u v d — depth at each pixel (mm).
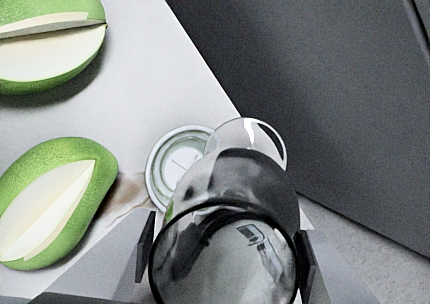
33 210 486
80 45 452
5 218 474
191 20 688
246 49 616
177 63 541
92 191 483
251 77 666
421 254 692
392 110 464
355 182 646
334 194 736
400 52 397
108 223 576
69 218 478
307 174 765
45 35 441
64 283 150
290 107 637
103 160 491
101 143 541
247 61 639
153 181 562
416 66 394
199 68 551
